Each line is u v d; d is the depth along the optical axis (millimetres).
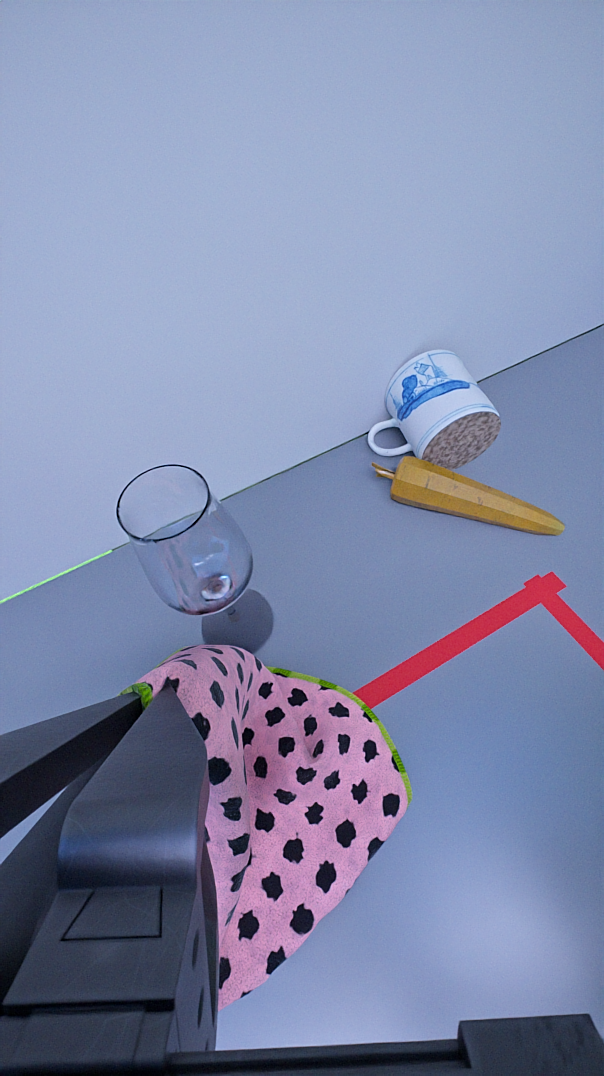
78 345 199
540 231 284
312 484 334
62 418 222
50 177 153
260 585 292
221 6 142
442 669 256
